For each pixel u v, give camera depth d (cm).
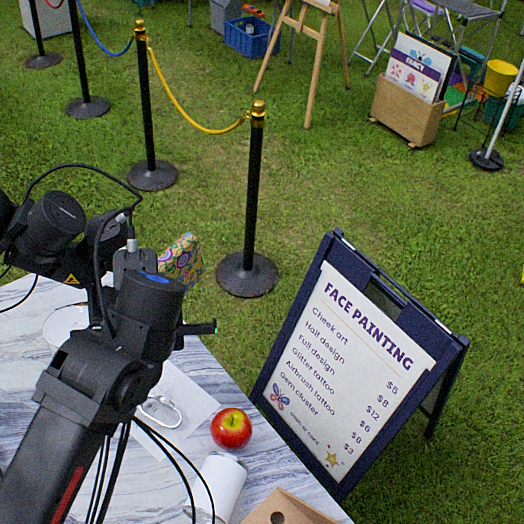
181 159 311.2
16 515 38.0
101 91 361.7
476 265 264.7
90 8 479.4
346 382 148.8
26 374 105.8
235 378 211.6
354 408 148.2
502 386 214.3
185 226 269.4
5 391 102.7
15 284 122.3
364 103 368.1
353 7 514.1
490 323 238.6
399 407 135.1
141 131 331.2
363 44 445.4
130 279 47.9
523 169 330.3
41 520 37.9
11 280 239.5
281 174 307.5
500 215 294.8
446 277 257.0
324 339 152.5
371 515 174.2
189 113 349.1
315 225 278.3
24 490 38.8
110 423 43.5
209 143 325.0
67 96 356.5
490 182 316.2
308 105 335.0
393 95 331.6
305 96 371.5
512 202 304.4
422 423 201.0
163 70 391.7
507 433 197.4
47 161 304.7
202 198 288.2
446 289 249.8
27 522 37.7
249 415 103.0
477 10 328.9
